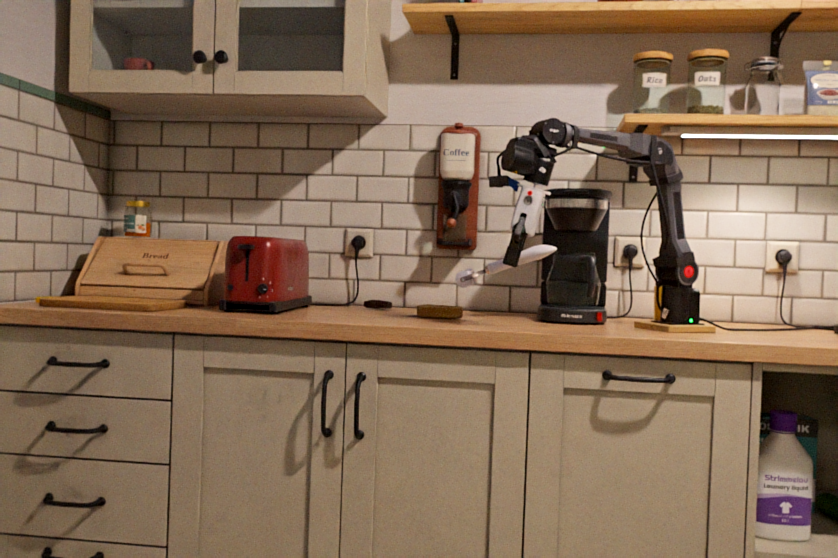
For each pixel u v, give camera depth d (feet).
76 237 7.696
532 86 7.614
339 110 7.514
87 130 7.812
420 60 7.758
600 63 7.523
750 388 5.513
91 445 6.197
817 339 5.952
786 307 7.332
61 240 7.460
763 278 7.360
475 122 7.696
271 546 6.040
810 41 7.264
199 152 8.081
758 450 5.514
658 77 6.944
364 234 7.811
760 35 7.322
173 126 8.113
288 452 6.006
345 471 5.921
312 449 5.953
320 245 7.927
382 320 6.230
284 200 7.975
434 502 5.860
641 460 5.649
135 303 6.284
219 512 6.092
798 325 7.077
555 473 5.708
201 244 7.488
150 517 6.142
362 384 5.890
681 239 6.210
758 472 5.834
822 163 7.264
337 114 7.734
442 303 7.770
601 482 5.691
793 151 7.296
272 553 6.040
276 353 5.977
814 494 6.472
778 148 7.313
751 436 5.518
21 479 6.283
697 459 5.596
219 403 6.074
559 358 5.687
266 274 6.385
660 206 6.262
